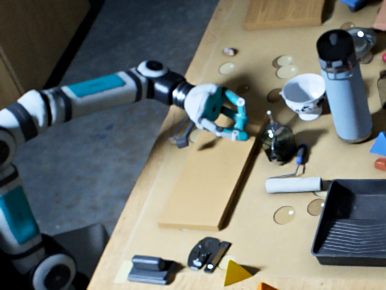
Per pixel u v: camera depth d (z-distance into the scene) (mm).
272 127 2243
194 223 2168
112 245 2196
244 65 2542
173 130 2422
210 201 2205
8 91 3911
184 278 2091
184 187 2251
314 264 2050
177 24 4324
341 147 2271
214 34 2658
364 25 2562
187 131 2283
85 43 4356
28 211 2211
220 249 2110
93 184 3723
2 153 2084
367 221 2078
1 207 2164
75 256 2503
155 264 2074
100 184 3716
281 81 2471
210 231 2168
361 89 2179
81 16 4290
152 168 2343
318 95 2364
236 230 2156
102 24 4431
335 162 2241
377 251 2000
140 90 2269
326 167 2236
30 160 3886
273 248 2100
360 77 2164
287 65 2510
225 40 2630
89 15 4500
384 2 2571
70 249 2523
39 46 3992
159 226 2201
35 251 2256
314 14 2597
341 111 2198
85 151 3861
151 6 4456
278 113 2391
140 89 2267
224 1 2754
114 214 3593
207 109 2258
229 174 2253
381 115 2319
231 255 2109
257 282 2046
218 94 2272
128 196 3643
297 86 2365
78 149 3877
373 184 2131
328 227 2082
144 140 3840
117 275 2130
